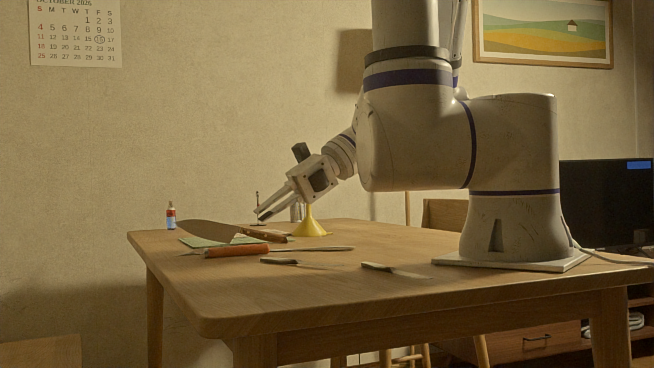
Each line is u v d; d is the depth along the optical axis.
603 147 3.083
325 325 0.771
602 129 3.080
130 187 2.227
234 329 0.726
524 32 2.874
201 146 2.323
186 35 2.302
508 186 1.028
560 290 0.912
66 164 2.146
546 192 1.030
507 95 1.026
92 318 2.178
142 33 2.242
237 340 0.800
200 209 2.322
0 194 2.069
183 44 2.298
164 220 2.272
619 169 2.825
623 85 3.134
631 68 3.154
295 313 0.755
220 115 2.351
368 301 0.794
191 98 2.309
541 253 1.003
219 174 2.349
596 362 1.056
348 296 0.822
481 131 1.011
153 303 1.946
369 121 1.007
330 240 1.523
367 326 0.870
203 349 2.326
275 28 2.434
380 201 2.610
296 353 0.830
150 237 1.759
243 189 2.385
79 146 2.162
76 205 2.158
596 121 3.065
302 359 0.833
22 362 1.551
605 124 3.088
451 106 1.028
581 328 2.604
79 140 2.162
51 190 2.128
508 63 2.852
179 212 2.292
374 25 1.059
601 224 2.783
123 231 2.217
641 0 3.181
